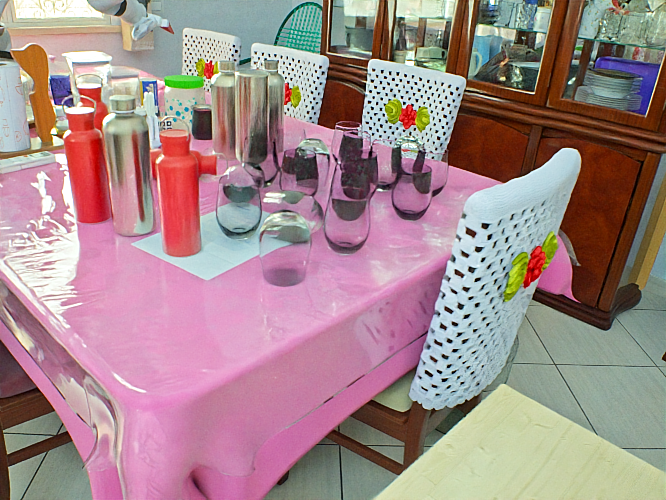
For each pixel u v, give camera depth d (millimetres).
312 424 916
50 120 1524
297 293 923
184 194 954
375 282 954
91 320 799
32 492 1407
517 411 610
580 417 1813
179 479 667
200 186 1342
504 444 564
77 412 856
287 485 1494
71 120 1020
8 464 1183
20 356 1043
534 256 1011
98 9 1512
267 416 828
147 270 960
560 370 2036
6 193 1222
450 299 944
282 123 1570
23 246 991
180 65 3260
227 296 902
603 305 2308
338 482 1515
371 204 1314
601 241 2237
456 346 987
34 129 1689
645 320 2395
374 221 1223
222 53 2640
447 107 1953
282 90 1524
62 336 749
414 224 1224
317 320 831
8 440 1554
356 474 1544
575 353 2139
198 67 2795
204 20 3269
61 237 1048
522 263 949
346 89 2938
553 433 582
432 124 2016
